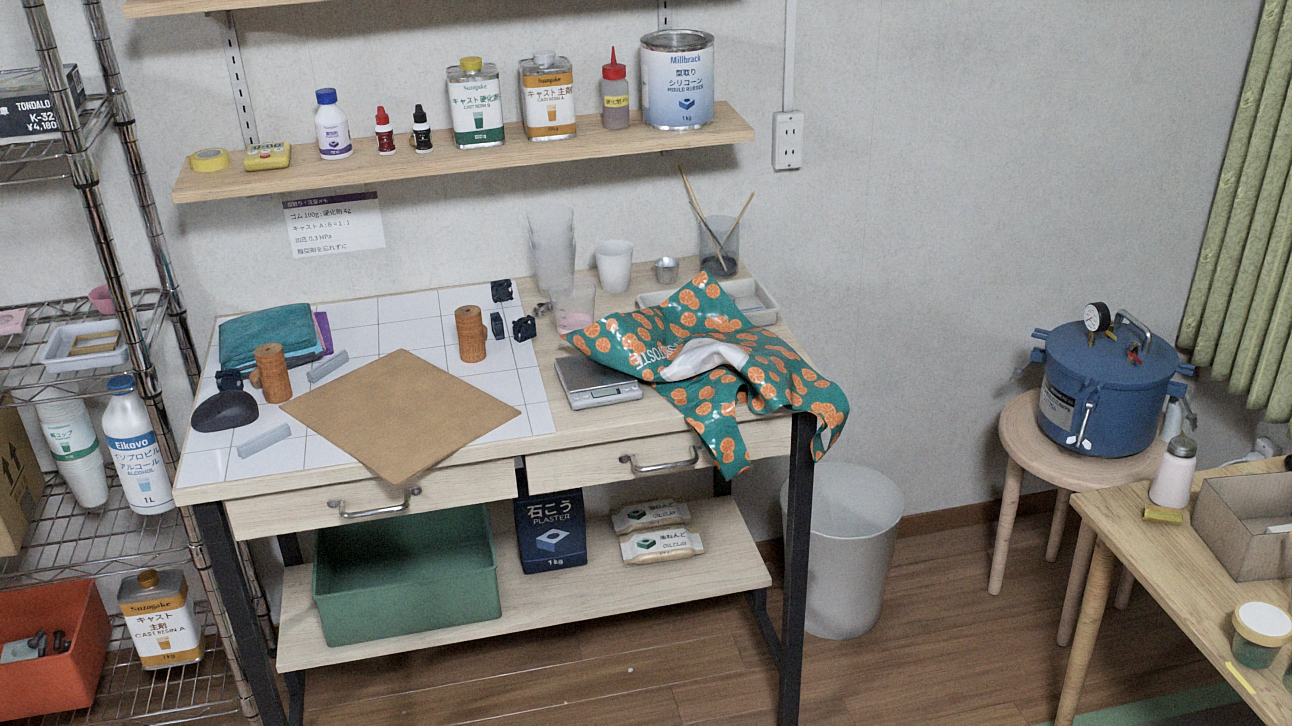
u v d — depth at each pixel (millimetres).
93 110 1527
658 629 2197
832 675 2077
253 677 1598
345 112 1691
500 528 2163
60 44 1551
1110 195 2084
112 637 2090
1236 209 2025
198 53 1599
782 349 1591
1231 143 2028
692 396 1535
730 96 1816
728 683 2068
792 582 1742
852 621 2129
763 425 1565
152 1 1403
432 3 1638
